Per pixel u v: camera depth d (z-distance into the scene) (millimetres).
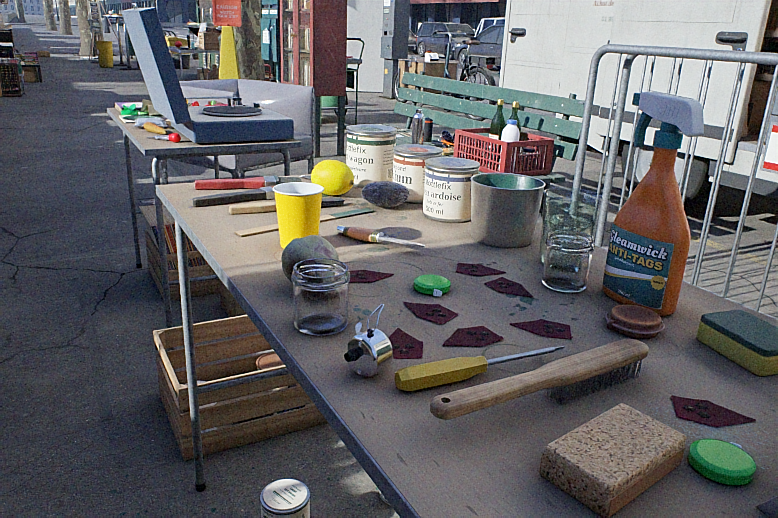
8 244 3161
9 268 2867
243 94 4145
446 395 539
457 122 3855
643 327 740
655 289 793
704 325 736
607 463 479
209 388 1488
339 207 1230
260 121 2055
